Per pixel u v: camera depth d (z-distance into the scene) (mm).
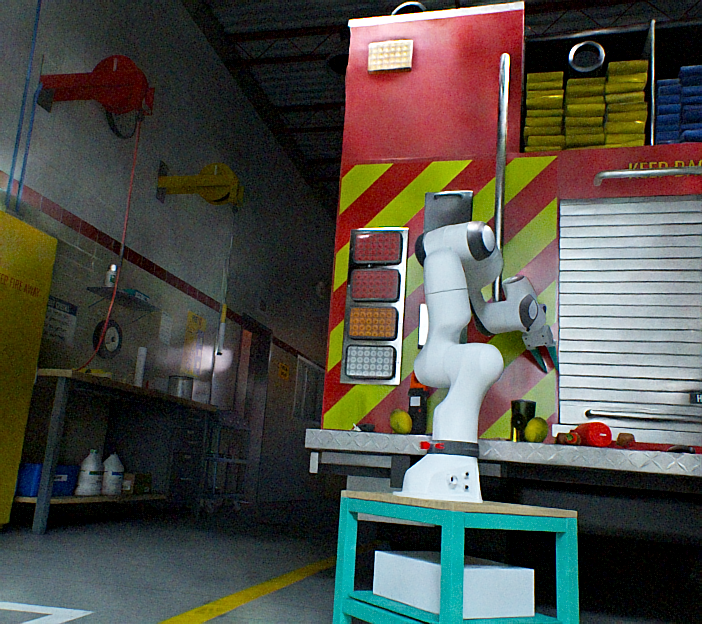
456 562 1476
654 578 4129
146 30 6122
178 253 6709
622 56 2833
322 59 7444
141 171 6048
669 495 2365
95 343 5318
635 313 2377
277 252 9395
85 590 2411
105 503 5613
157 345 6345
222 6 7331
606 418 2310
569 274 2464
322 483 11726
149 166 6174
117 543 3752
